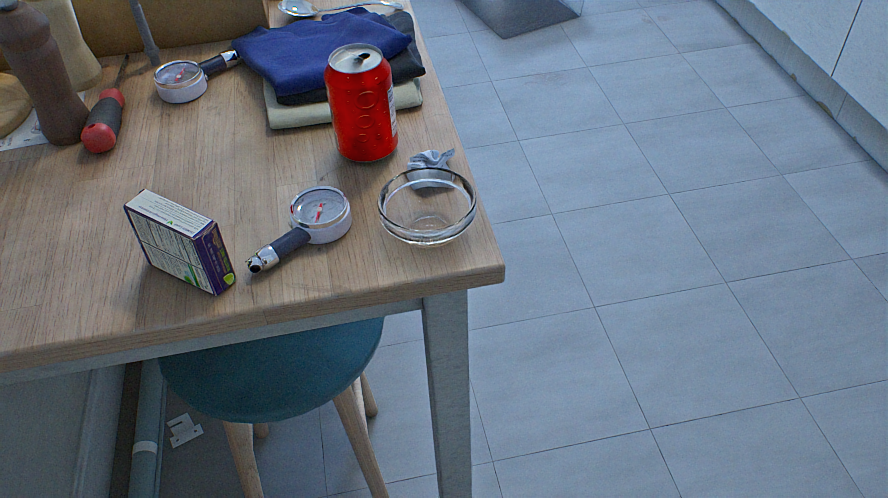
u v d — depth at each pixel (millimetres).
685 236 1711
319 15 987
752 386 1417
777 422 1361
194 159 776
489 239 673
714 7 2463
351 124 715
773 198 1789
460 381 815
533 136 2004
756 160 1893
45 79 748
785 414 1372
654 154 1928
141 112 842
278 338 981
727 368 1449
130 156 784
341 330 986
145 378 1439
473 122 2061
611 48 2307
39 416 1135
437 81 863
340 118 716
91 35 910
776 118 2016
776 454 1316
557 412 1395
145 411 1385
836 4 1812
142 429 1358
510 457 1333
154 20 912
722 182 1839
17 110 827
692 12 2445
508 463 1325
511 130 2027
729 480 1285
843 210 1750
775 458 1310
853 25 1767
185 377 942
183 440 1383
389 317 1576
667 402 1400
